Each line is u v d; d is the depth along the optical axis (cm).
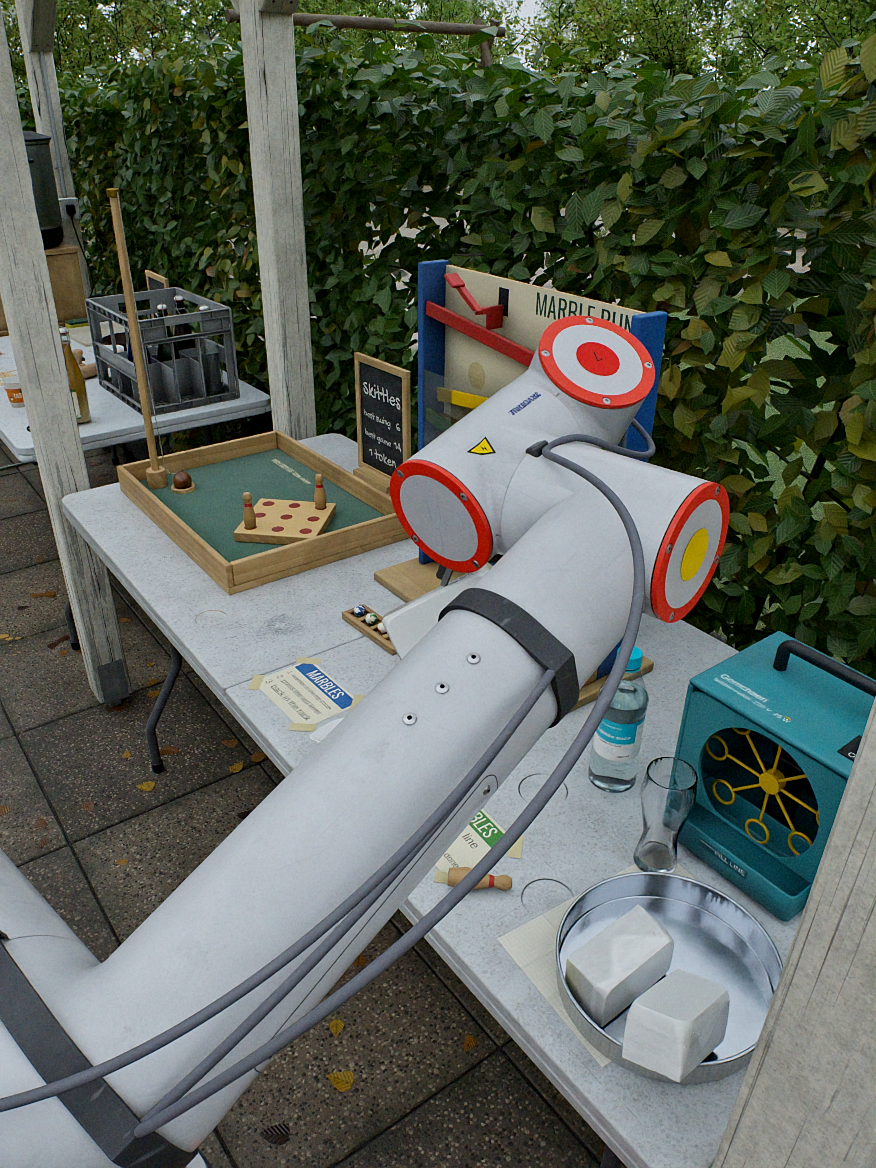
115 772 225.9
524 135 162.0
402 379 186.8
